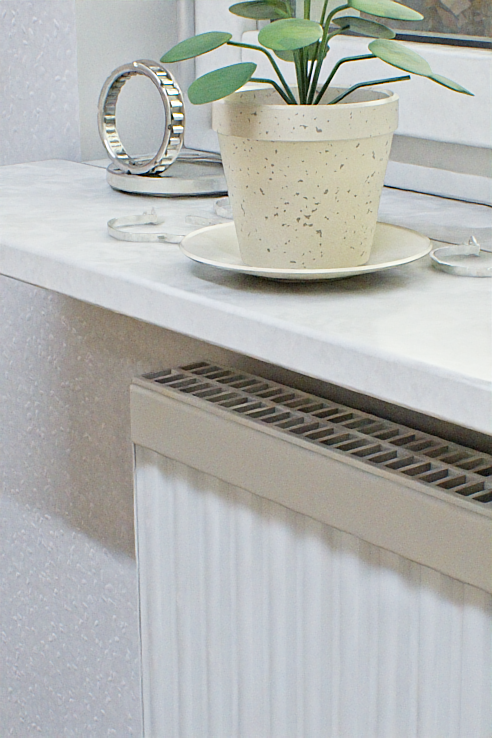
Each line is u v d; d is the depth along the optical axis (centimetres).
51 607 148.8
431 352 78.4
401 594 96.1
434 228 105.7
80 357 137.2
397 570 95.8
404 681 97.7
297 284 91.7
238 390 110.7
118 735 143.8
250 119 88.5
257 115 88.2
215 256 93.8
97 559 141.1
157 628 116.9
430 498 92.6
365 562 98.3
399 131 114.6
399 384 78.1
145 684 120.5
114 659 142.0
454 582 93.0
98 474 138.4
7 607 155.3
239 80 86.1
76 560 143.8
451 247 97.3
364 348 79.7
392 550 95.7
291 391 110.4
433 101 111.5
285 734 107.3
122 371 132.7
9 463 149.9
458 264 95.9
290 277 89.4
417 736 97.9
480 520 89.7
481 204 113.7
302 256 91.0
